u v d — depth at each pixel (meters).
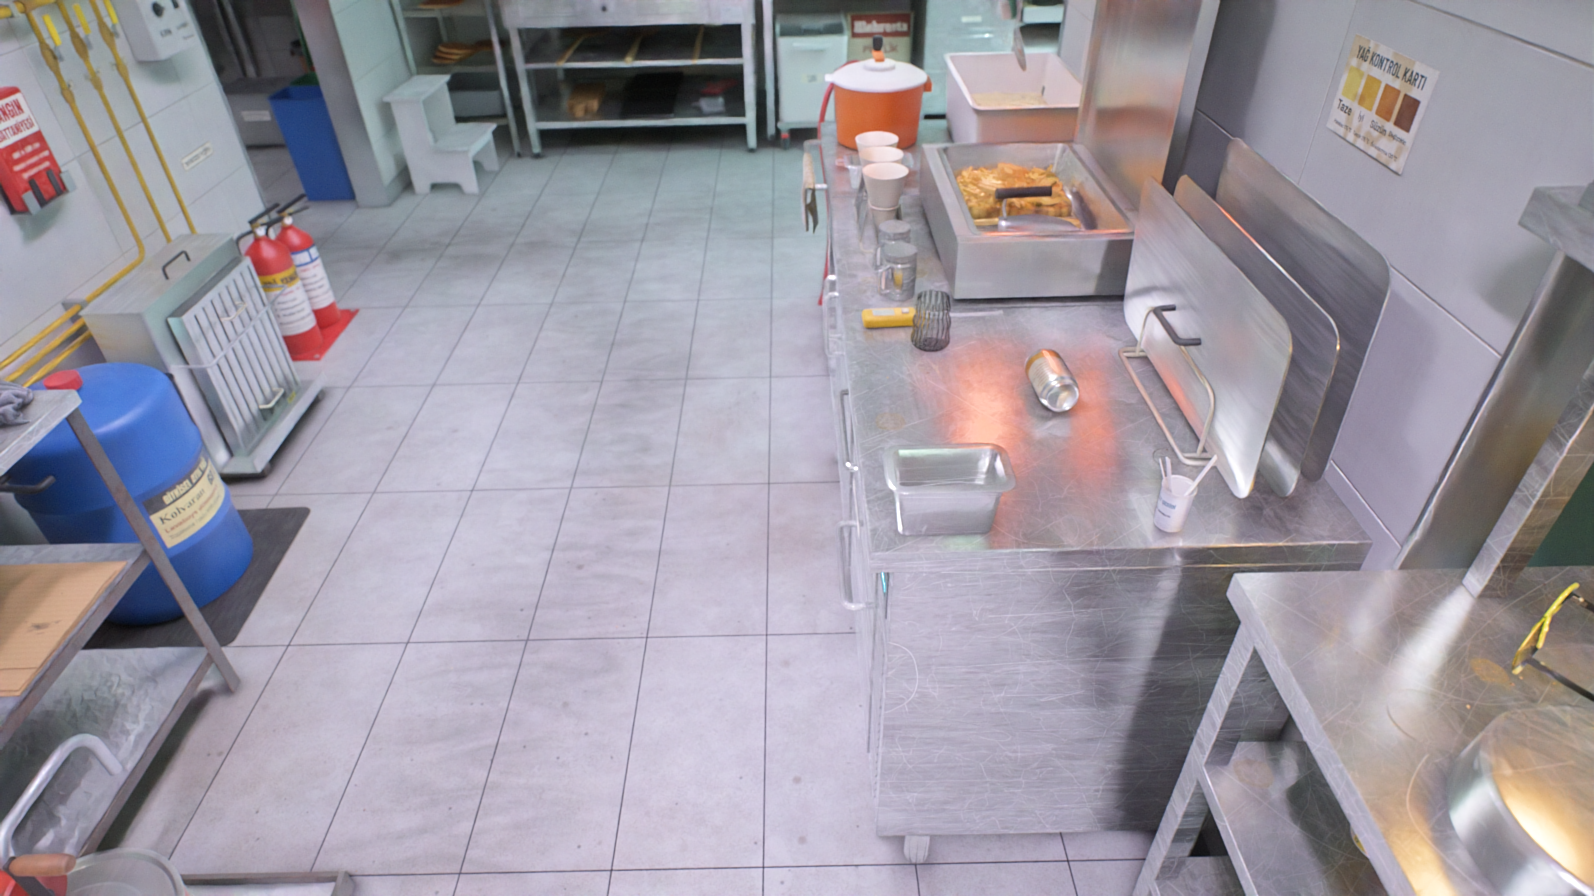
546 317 3.642
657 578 2.452
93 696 2.005
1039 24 5.601
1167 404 1.530
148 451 2.150
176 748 2.053
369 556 2.546
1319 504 1.318
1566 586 1.152
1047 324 1.755
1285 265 1.360
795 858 1.815
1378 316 1.153
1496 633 1.093
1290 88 1.456
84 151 2.637
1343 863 1.215
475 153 4.948
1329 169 1.356
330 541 2.600
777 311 3.641
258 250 3.204
